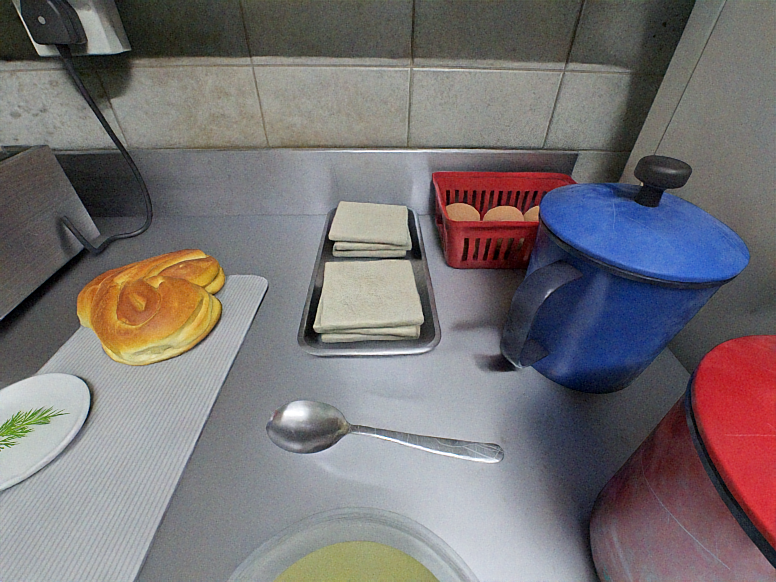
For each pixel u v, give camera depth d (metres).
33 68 0.406
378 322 0.310
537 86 0.443
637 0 0.385
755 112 0.268
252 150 0.470
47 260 0.382
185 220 0.519
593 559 0.199
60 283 0.398
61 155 0.461
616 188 0.260
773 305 0.258
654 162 0.218
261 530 0.212
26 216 0.357
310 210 0.531
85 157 0.465
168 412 0.269
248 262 0.436
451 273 0.425
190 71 0.418
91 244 0.464
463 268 0.427
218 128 0.463
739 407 0.124
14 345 0.323
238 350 0.321
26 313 0.357
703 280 0.197
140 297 0.301
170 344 0.295
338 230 0.427
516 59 0.422
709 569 0.122
